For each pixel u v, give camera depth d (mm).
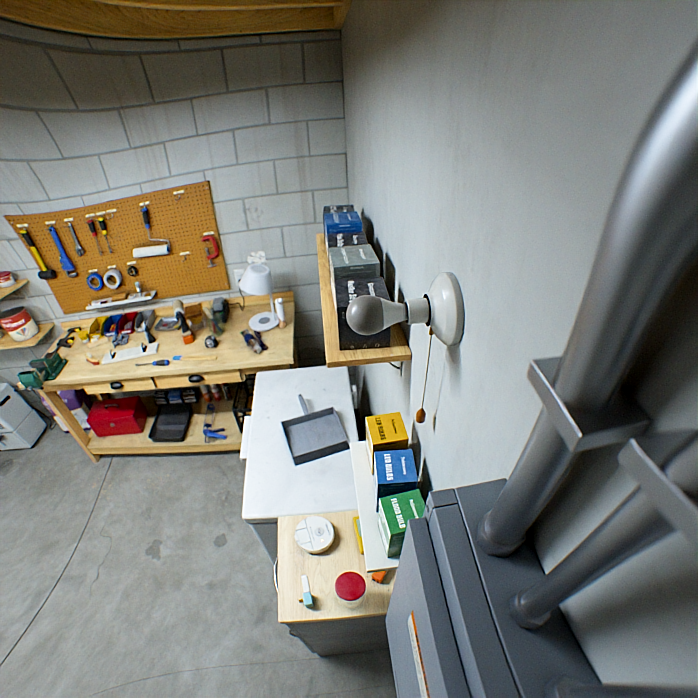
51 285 2060
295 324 2510
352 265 922
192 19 1342
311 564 1083
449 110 434
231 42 1441
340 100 1665
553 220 267
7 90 1490
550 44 232
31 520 2061
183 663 1477
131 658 1502
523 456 256
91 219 1847
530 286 321
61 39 1401
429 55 464
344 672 1438
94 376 1866
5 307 2137
